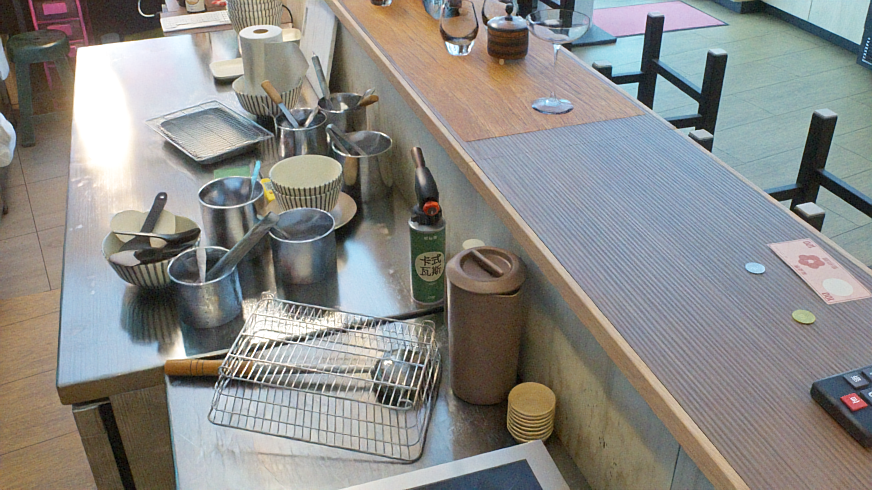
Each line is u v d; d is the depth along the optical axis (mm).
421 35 1916
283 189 1741
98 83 2543
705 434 858
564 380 1259
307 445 1294
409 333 1421
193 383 1414
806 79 4729
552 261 1130
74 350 1470
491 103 1582
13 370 2629
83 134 2232
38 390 2552
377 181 1899
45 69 4267
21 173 3773
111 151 2143
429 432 1318
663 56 5033
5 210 3449
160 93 2470
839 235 3306
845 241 3268
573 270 1111
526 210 1245
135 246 1621
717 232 1192
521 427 1255
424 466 1258
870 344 978
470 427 1327
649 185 1310
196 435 1311
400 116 1880
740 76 4761
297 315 1443
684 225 1208
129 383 1436
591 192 1291
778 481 803
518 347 1347
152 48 2807
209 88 2500
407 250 1744
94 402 1444
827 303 1046
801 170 1622
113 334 1509
